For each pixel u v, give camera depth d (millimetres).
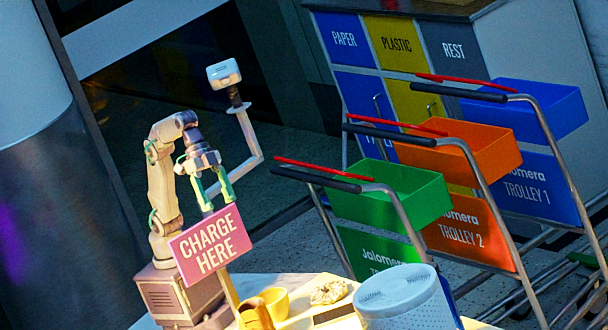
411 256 5386
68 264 6202
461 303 6558
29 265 6192
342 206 5591
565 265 6537
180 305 4837
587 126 6663
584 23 6596
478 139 5683
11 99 6008
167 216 4753
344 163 7749
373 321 3798
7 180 6070
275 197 8251
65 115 6162
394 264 5507
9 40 5984
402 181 5594
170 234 4831
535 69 6491
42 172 6095
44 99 6092
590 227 5623
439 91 5678
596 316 5764
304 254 7510
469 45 6423
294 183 8330
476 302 6521
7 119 6015
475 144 5714
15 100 6015
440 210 5367
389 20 6801
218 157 4381
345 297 4680
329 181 5268
